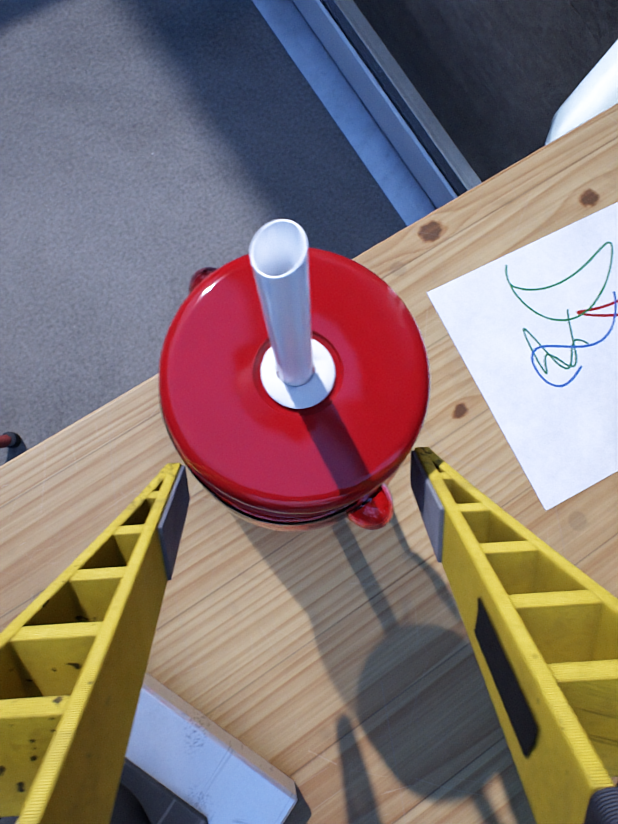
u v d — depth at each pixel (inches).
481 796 10.31
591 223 12.30
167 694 9.86
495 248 12.04
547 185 12.37
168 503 5.33
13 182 42.07
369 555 10.83
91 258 41.64
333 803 10.10
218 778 9.45
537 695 3.13
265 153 44.06
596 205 12.39
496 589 3.87
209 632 10.38
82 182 42.50
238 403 4.95
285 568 10.67
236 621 10.45
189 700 10.17
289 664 10.41
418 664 10.59
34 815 2.60
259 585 10.58
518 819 10.30
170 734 9.49
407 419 5.06
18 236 41.46
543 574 4.26
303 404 5.00
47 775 2.79
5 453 39.01
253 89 44.83
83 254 41.64
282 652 10.43
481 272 11.91
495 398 11.51
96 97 43.66
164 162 43.27
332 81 45.26
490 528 4.87
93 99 43.61
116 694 3.66
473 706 10.55
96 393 40.14
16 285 40.89
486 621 3.90
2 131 42.62
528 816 10.33
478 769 10.38
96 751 3.27
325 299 5.17
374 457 4.98
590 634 3.82
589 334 11.89
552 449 11.43
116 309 41.20
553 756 2.97
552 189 12.37
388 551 10.87
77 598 4.34
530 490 11.28
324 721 10.30
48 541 10.40
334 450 4.96
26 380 39.89
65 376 40.15
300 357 4.36
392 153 44.69
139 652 4.20
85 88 43.70
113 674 3.63
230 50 45.20
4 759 3.27
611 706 3.23
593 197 12.42
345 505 5.57
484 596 3.97
